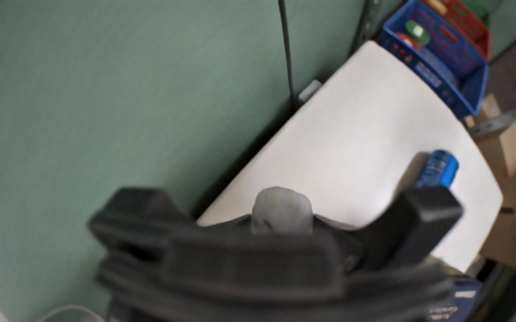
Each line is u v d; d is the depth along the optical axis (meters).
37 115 0.064
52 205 0.115
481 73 0.286
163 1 0.092
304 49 0.310
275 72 0.307
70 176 0.126
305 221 0.127
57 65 0.060
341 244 0.075
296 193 0.134
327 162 0.299
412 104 0.270
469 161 0.228
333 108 0.304
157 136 0.210
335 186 0.293
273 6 0.174
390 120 0.279
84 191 0.155
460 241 0.218
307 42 0.296
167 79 0.161
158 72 0.146
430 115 0.259
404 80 0.276
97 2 0.053
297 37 0.263
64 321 0.212
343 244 0.072
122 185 0.211
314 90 0.340
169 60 0.146
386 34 0.380
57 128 0.089
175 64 0.155
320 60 0.400
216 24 0.149
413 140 0.266
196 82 0.197
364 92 0.294
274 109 0.431
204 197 0.509
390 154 0.276
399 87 0.278
